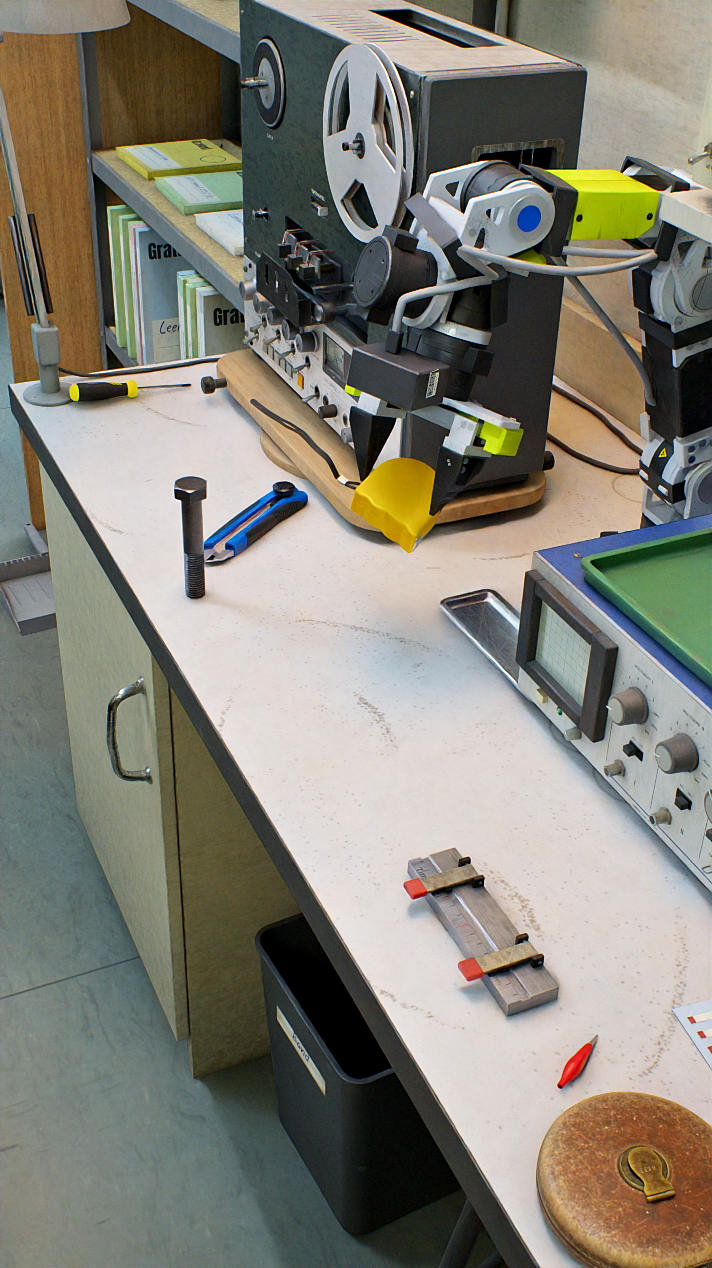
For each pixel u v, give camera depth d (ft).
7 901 6.926
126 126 8.858
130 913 6.279
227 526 4.718
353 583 4.526
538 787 3.676
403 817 3.560
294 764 3.729
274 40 4.867
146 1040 6.220
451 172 3.619
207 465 5.216
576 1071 2.861
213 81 8.940
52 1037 6.220
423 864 3.346
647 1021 3.016
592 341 5.706
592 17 5.353
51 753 7.925
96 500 4.959
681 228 3.468
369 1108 4.902
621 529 4.883
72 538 5.654
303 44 4.648
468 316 3.641
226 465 5.221
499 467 4.777
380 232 4.278
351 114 4.291
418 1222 5.498
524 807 3.606
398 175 4.086
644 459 4.339
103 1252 5.355
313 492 5.056
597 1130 2.663
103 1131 5.813
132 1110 5.905
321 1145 5.353
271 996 5.363
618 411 5.640
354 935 3.208
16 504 10.419
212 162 8.357
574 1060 2.875
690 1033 2.987
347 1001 5.809
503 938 3.149
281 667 4.112
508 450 3.678
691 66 4.887
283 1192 5.594
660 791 3.404
